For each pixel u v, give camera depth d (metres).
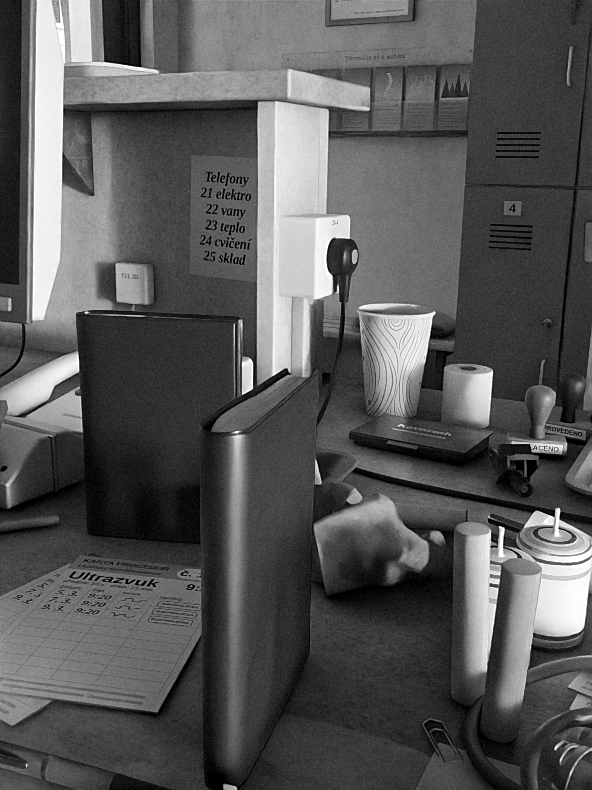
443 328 2.818
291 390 0.381
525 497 0.672
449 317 2.997
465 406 0.841
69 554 0.565
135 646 0.454
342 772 0.365
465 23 2.815
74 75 0.983
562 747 0.359
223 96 0.850
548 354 2.470
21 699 0.409
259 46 3.172
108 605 0.495
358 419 0.880
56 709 0.404
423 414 0.902
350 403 0.940
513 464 0.706
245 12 3.168
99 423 0.570
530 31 2.303
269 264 0.879
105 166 1.068
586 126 2.290
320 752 0.377
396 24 2.920
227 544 0.323
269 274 0.881
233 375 0.549
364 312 0.859
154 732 0.389
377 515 0.501
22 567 0.545
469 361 2.584
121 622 0.477
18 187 0.857
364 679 0.432
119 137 1.049
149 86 0.887
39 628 0.470
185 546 0.579
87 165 1.067
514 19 2.315
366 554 0.497
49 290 0.901
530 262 2.436
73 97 0.935
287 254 0.876
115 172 1.063
